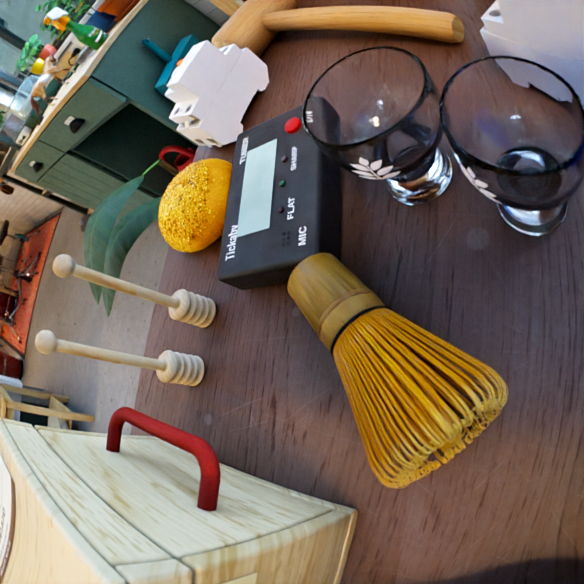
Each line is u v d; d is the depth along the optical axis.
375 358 0.125
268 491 0.167
